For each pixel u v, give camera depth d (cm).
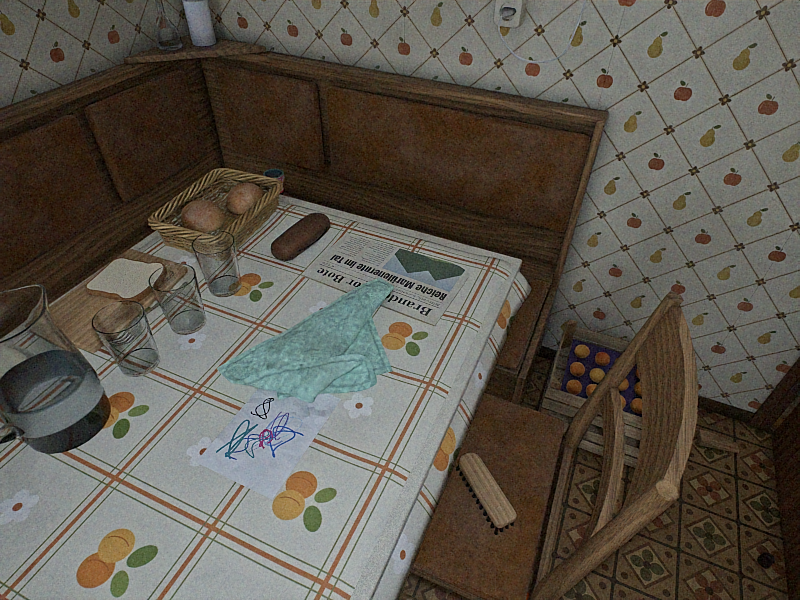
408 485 68.8
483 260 104.6
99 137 139.4
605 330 168.9
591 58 122.3
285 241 102.7
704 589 130.0
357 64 147.4
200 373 82.1
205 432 74.1
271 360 81.9
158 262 98.9
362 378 80.8
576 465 155.0
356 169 162.5
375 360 84.5
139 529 63.6
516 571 88.2
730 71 112.8
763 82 111.6
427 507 70.6
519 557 89.9
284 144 168.2
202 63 166.5
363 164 160.2
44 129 125.2
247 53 152.7
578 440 108.3
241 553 61.8
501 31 126.7
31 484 67.6
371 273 101.2
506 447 106.1
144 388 79.6
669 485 56.8
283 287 98.2
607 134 131.3
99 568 60.1
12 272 127.8
